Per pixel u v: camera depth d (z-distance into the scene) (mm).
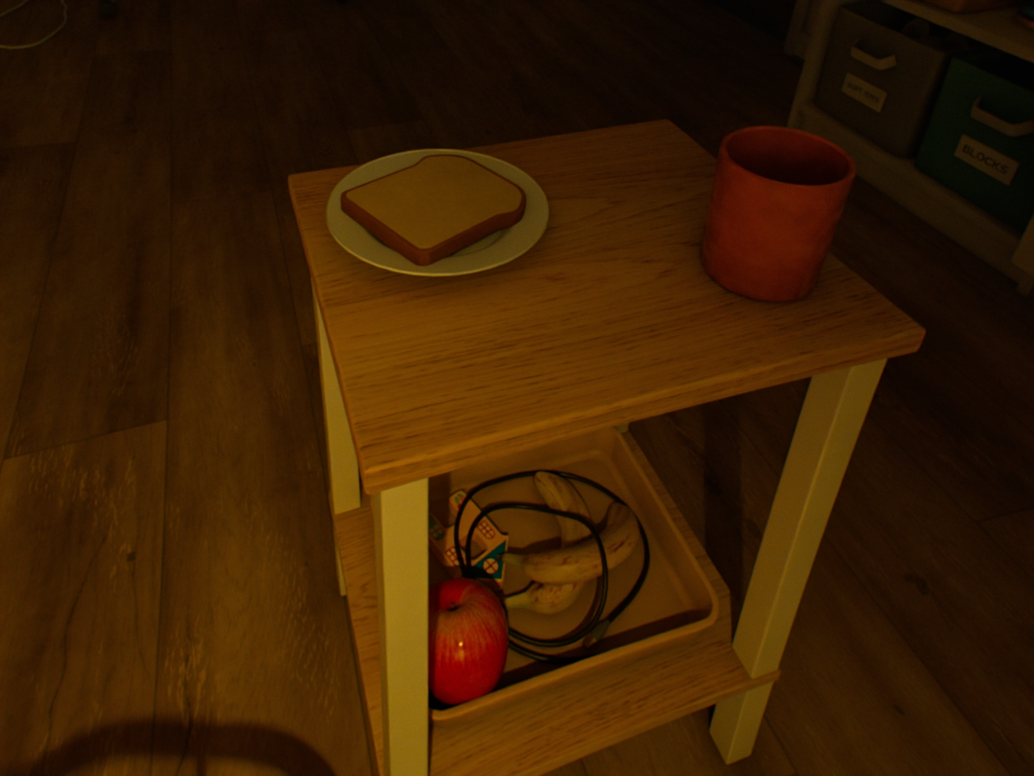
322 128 1865
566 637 740
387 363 479
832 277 563
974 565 980
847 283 558
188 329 1273
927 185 1556
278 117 1907
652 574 792
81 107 1922
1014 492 1069
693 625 718
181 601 909
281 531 978
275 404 1144
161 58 2186
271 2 2603
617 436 887
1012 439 1142
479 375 472
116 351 1231
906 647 896
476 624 667
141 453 1073
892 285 1418
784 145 556
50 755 796
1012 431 1154
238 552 956
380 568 491
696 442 1107
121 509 1004
